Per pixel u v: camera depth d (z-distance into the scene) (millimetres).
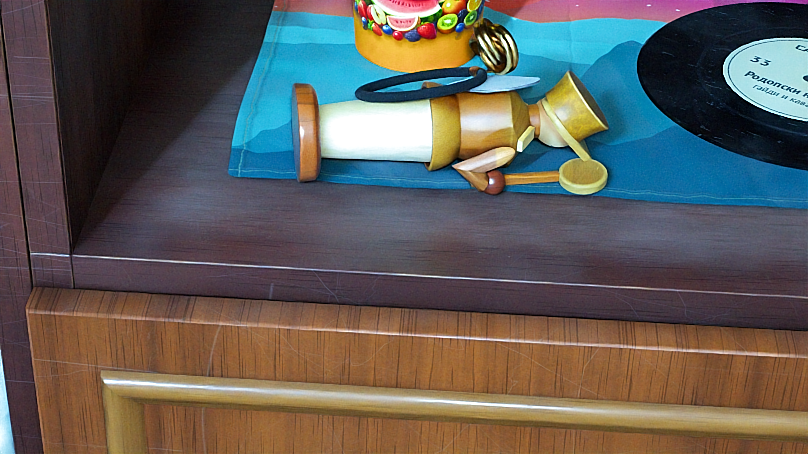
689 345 682
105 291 702
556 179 749
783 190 752
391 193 743
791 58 850
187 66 834
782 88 824
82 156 706
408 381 699
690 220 732
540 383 695
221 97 810
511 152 733
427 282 694
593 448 714
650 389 693
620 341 683
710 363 684
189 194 738
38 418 750
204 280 700
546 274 695
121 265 698
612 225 727
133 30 799
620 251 710
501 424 706
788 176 762
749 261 707
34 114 659
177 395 702
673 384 691
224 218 723
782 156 771
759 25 881
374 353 691
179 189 741
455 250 708
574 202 741
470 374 695
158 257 697
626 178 757
